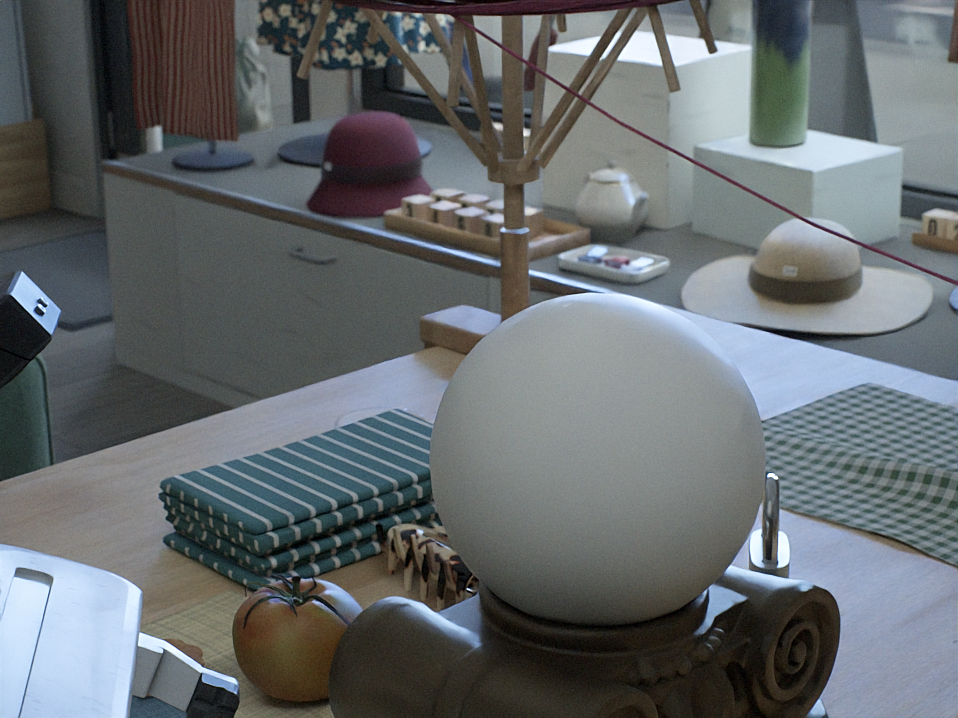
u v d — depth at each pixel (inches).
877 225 138.42
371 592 44.90
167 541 47.30
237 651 39.55
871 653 41.70
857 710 39.39
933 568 45.64
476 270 136.75
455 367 59.70
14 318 27.68
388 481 46.59
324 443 49.07
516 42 57.33
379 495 46.39
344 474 47.06
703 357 33.73
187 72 162.30
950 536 47.28
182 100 163.08
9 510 49.74
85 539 47.96
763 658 35.79
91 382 167.84
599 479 32.36
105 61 214.82
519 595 33.96
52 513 49.52
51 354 175.14
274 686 39.14
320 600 39.31
